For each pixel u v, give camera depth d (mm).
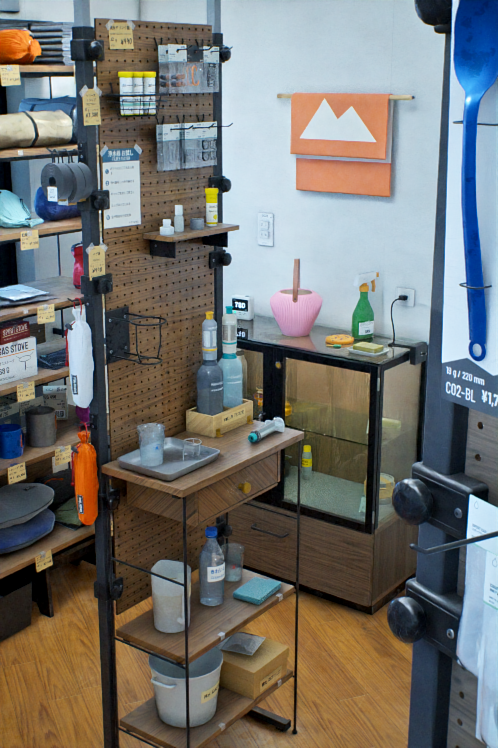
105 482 2480
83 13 2176
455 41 600
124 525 2564
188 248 2582
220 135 2608
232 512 3759
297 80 3601
